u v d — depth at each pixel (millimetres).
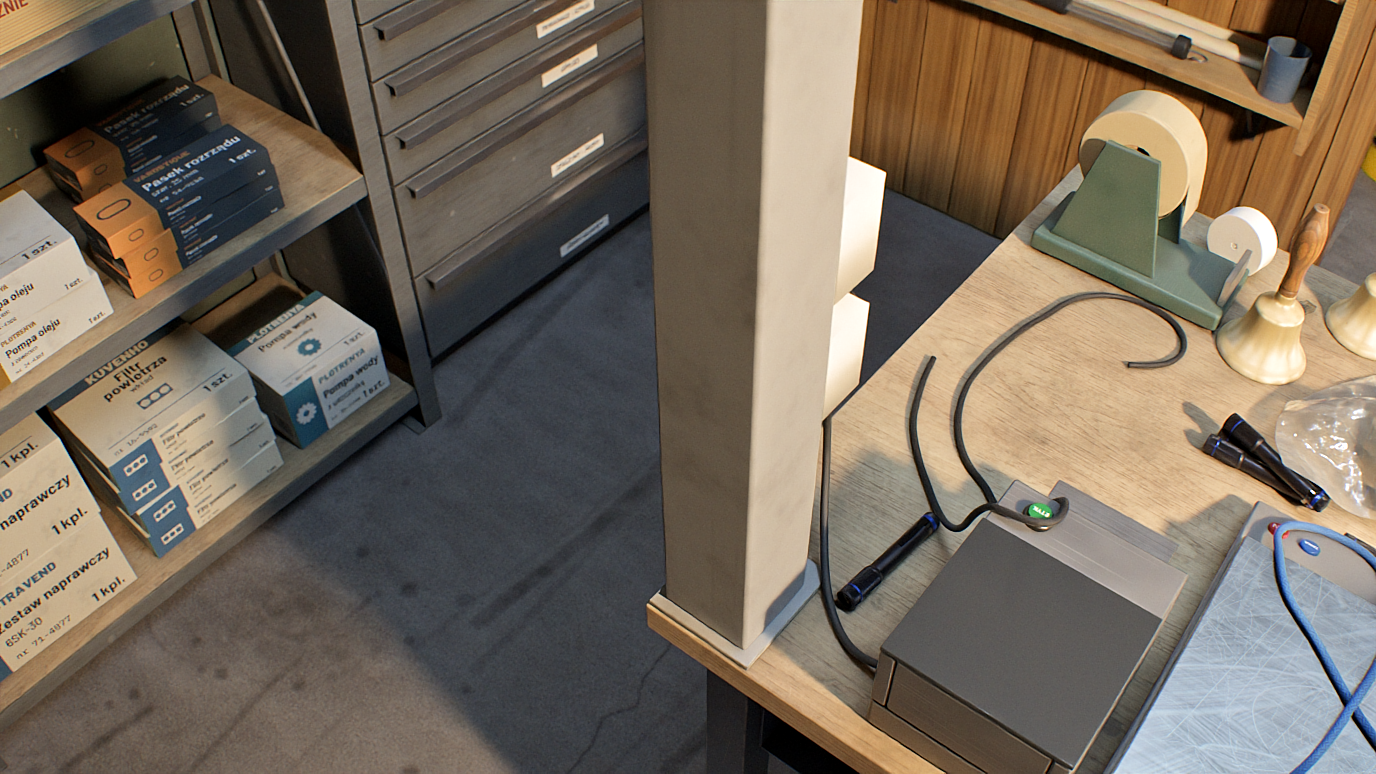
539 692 1690
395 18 1628
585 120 2117
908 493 858
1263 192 1971
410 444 2036
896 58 2342
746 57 453
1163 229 1036
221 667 1710
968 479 867
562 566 1852
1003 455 884
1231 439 876
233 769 1591
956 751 674
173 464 1674
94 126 1661
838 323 642
